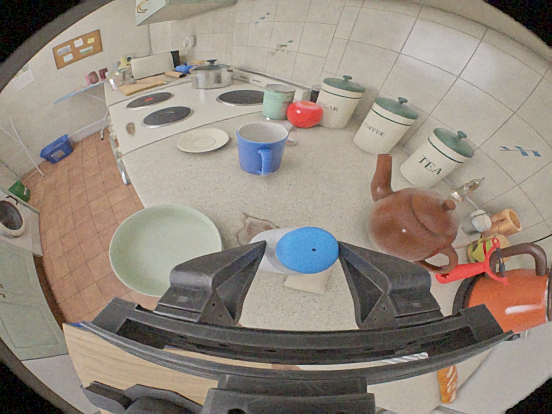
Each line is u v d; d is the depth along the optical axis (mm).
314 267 115
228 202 311
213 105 508
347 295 249
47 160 1210
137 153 353
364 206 341
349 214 327
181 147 349
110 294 848
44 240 894
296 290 247
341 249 126
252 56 551
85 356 158
